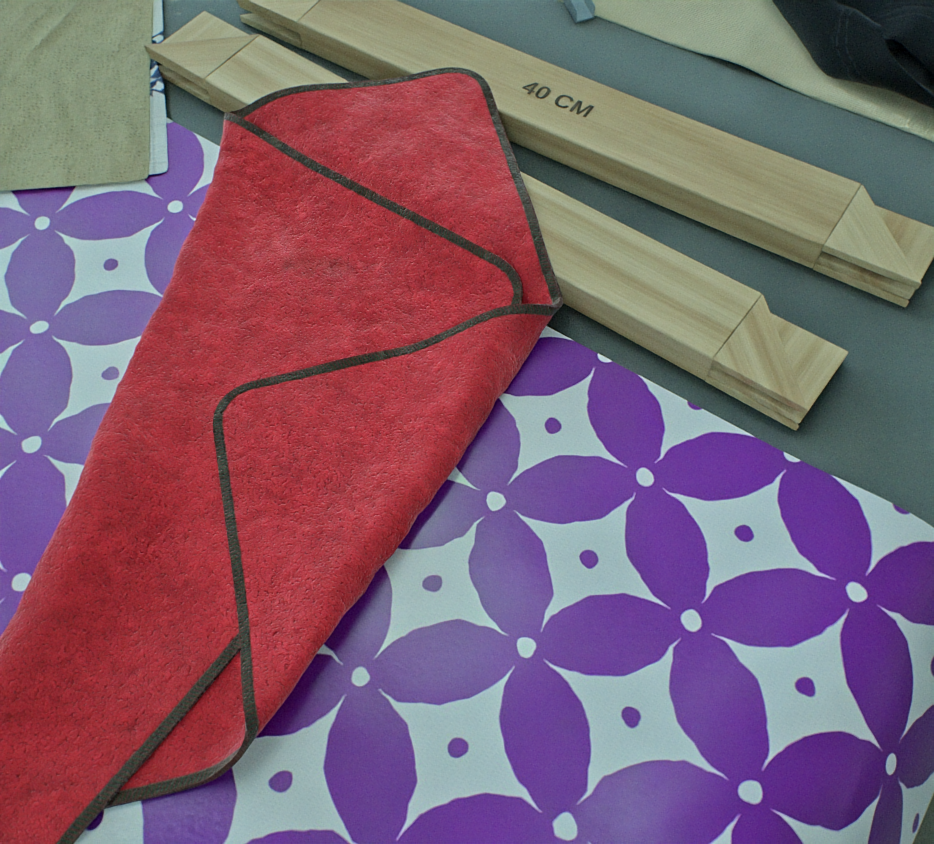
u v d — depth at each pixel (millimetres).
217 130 521
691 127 488
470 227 456
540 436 417
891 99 516
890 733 363
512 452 414
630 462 410
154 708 357
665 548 389
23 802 338
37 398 434
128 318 456
